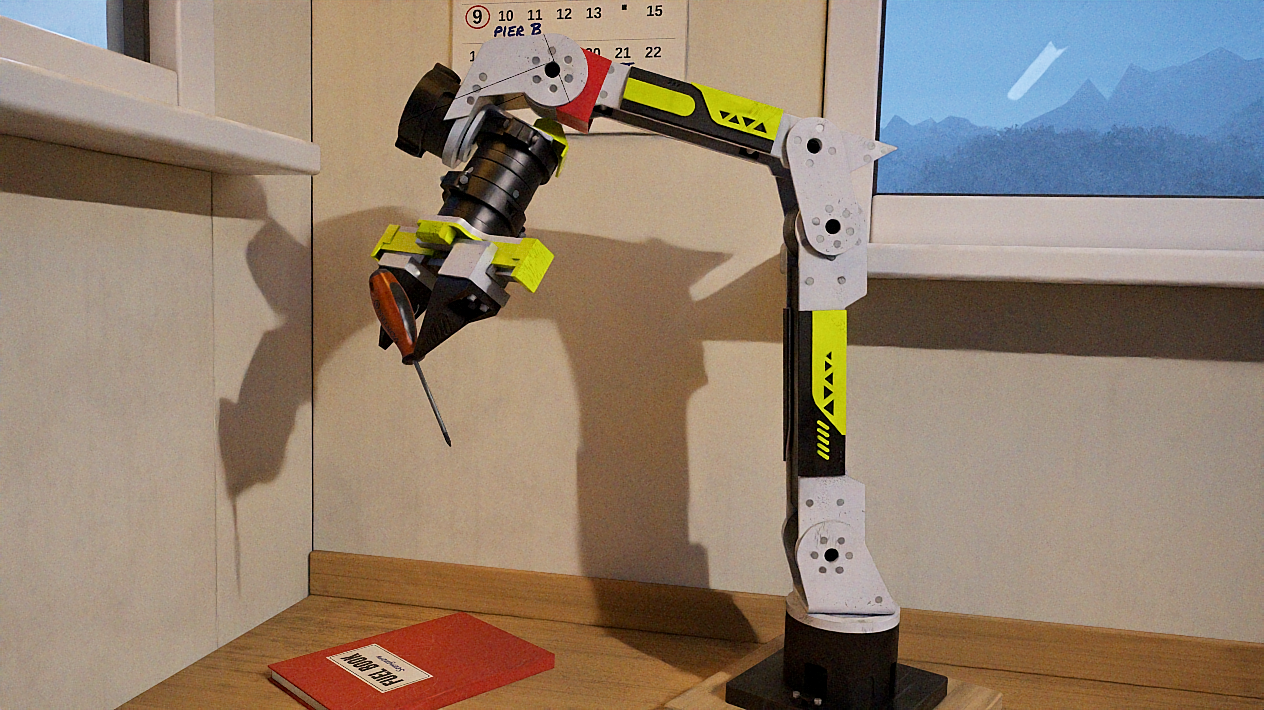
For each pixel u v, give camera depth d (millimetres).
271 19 950
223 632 922
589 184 969
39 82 566
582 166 969
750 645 955
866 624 748
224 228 893
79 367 730
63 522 722
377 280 699
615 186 963
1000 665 909
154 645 827
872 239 907
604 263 973
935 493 921
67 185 710
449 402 1023
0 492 666
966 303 900
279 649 910
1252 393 853
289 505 1024
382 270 704
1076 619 902
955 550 921
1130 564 888
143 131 653
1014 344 893
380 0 1001
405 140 737
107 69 734
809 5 907
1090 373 881
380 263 741
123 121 633
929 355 911
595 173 967
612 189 964
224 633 923
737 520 965
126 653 794
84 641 748
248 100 920
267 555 988
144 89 774
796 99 918
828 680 755
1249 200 835
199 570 882
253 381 950
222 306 896
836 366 740
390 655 868
